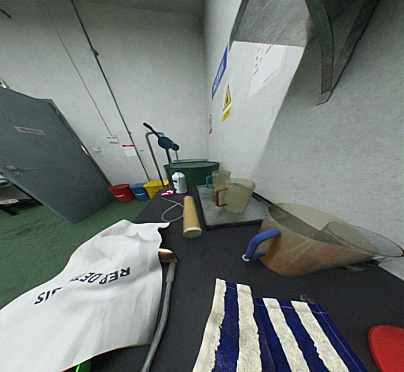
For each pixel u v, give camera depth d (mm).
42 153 1148
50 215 1582
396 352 104
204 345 109
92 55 1119
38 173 1093
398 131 161
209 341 106
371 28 171
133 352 117
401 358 101
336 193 240
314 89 255
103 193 1861
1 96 938
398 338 112
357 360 107
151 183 1803
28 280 744
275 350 112
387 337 115
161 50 1161
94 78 1214
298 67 282
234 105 658
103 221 1386
